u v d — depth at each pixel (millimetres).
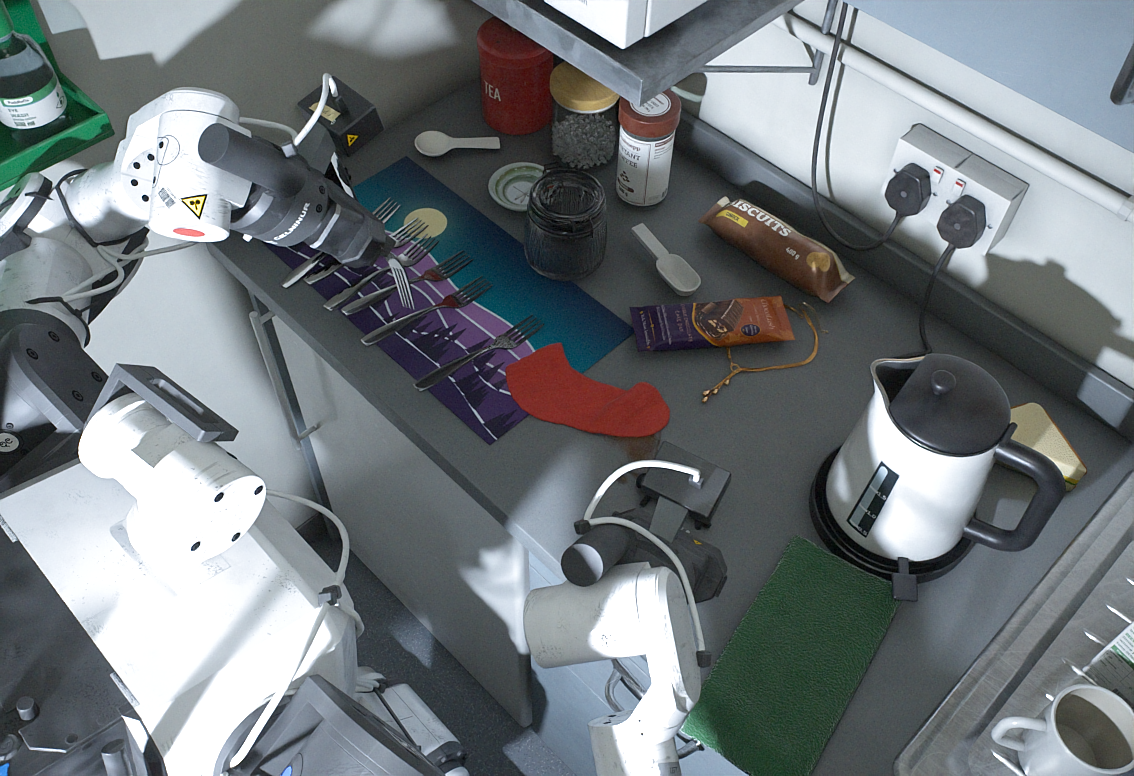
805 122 1370
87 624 703
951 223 1208
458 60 1627
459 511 1428
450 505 1442
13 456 843
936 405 1008
